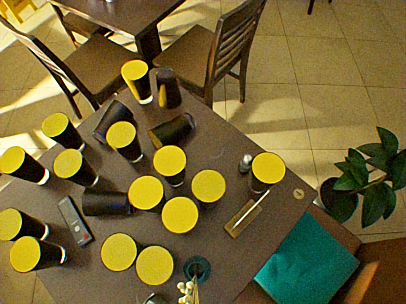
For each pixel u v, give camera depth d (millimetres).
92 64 1336
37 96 1835
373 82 1842
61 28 2203
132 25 1039
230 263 621
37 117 1744
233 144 772
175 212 540
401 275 590
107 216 678
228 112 1726
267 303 825
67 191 711
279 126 1670
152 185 568
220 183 570
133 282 603
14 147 619
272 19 2179
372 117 1696
